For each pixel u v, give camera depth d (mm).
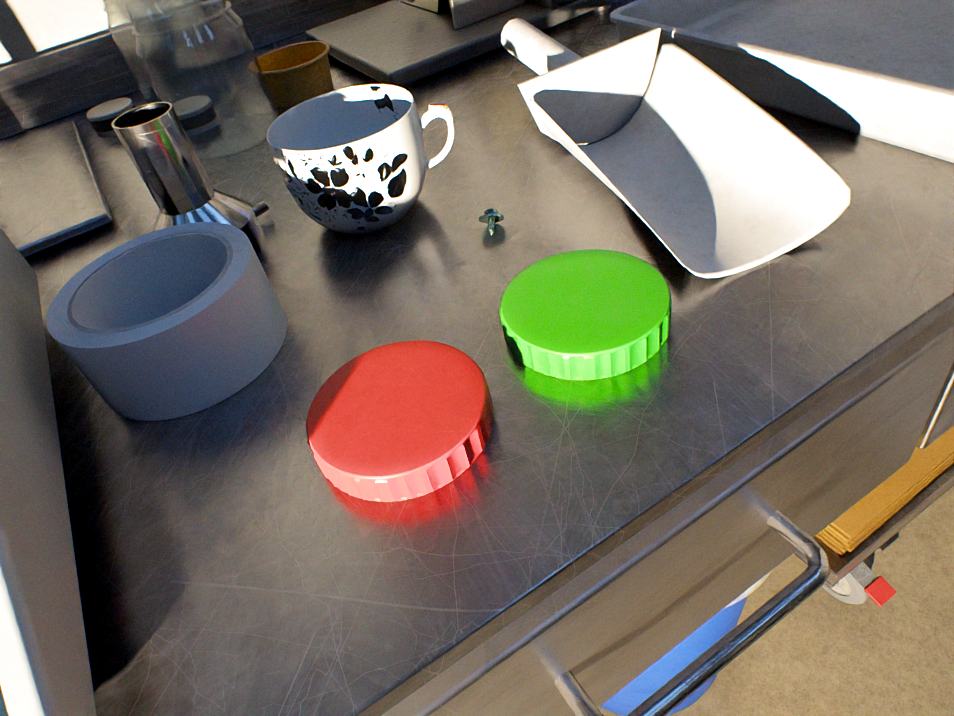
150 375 295
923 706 940
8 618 185
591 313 292
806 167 336
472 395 268
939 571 1072
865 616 1042
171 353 291
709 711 983
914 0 520
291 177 377
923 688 956
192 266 360
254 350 320
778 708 970
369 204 380
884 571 1087
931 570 1075
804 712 960
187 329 289
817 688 980
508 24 491
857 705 955
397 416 267
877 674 979
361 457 254
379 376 287
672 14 542
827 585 1043
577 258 325
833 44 486
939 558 1087
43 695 177
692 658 817
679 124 405
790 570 1116
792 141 341
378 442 258
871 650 1004
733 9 570
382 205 384
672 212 362
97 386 309
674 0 536
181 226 354
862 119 381
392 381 283
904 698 951
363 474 248
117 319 347
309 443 265
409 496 254
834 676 987
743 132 366
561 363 282
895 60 450
